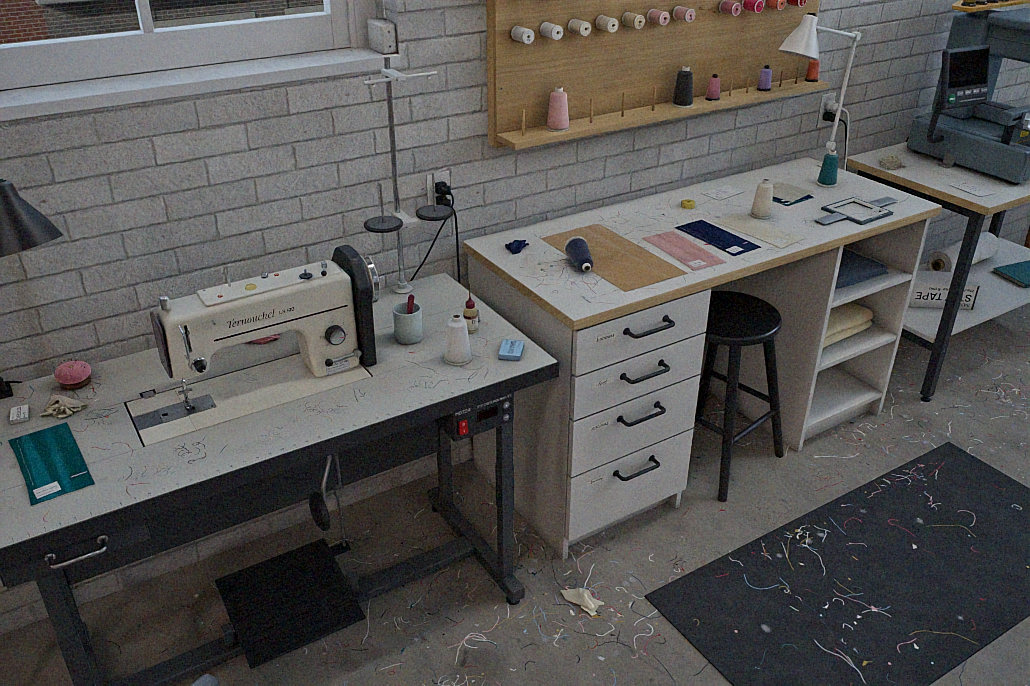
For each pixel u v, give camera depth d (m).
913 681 2.205
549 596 2.448
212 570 2.529
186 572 2.522
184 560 2.533
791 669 2.235
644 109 2.621
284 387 1.959
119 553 2.146
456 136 2.405
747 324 2.665
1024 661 2.264
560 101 2.395
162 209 2.072
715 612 2.394
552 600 2.436
